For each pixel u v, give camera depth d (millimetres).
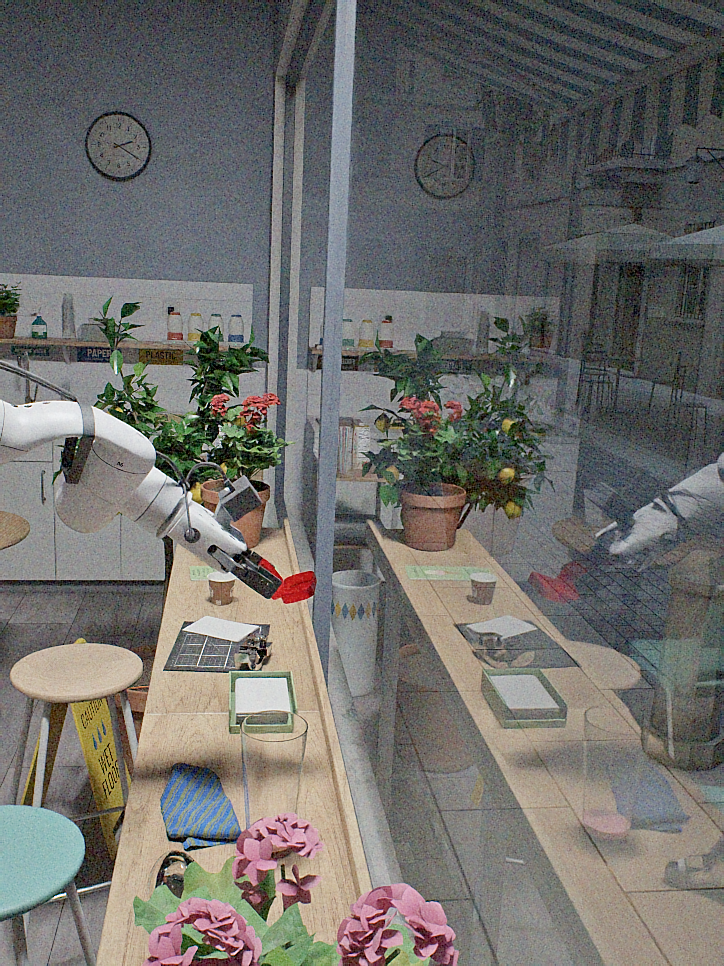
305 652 1816
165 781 1342
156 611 4784
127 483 1148
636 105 4111
